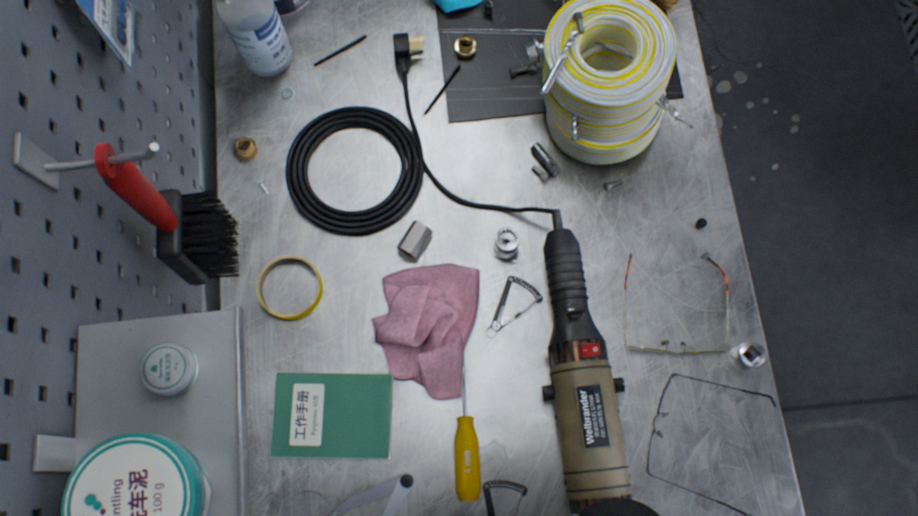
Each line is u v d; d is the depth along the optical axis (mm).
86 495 469
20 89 511
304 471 948
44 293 513
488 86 1086
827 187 1994
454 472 945
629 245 1022
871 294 1915
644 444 951
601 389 888
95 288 589
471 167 1056
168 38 829
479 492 919
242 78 1099
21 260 489
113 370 540
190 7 931
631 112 918
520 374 977
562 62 901
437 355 950
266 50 1034
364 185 1051
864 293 1916
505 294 1005
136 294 666
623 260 1016
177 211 655
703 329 990
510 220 1034
